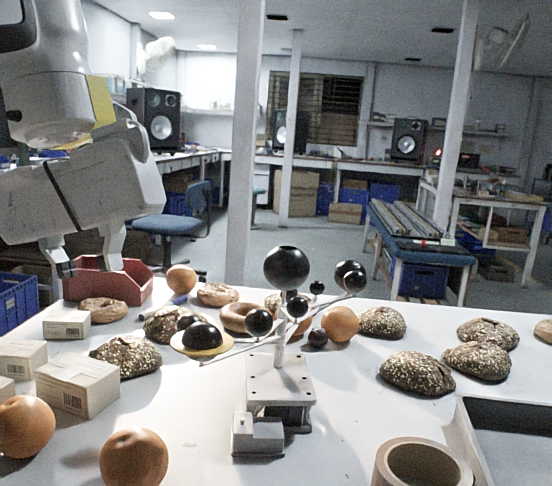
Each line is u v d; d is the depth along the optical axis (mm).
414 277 2970
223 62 6918
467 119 6804
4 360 641
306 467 524
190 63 6964
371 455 552
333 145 7077
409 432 601
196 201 3059
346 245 4910
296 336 872
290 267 588
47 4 402
